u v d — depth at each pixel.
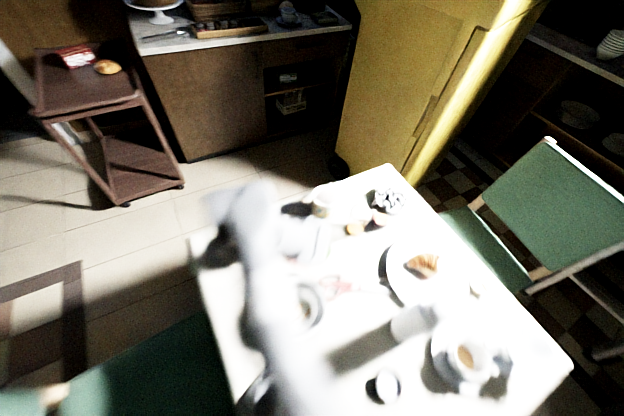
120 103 1.176
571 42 1.672
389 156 1.509
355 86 1.431
